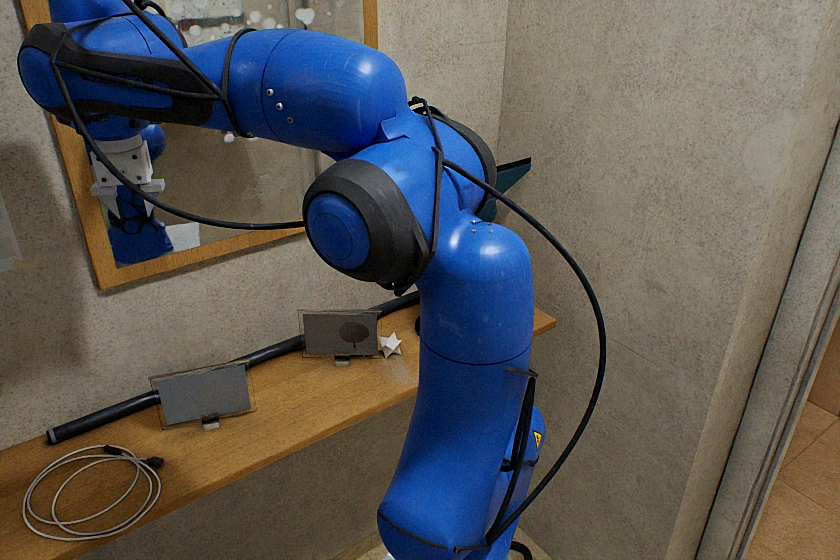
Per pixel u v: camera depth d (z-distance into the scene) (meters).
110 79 0.619
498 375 0.601
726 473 1.557
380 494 1.910
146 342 1.259
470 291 0.562
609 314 1.486
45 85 0.669
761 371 1.403
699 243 1.245
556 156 1.474
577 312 1.568
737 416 1.470
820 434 2.434
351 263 0.547
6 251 1.045
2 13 0.919
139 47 0.717
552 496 1.871
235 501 1.571
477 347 0.582
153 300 1.233
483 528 0.661
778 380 1.377
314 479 1.710
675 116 1.208
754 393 1.433
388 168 0.545
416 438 0.660
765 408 1.422
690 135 1.194
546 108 1.456
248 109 0.613
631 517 1.627
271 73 0.587
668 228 1.291
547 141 1.483
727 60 1.100
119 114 0.657
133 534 1.427
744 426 1.478
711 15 1.099
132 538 1.430
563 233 1.528
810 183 1.184
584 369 1.607
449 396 0.617
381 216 0.522
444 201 0.571
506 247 0.568
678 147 1.221
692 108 1.176
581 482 1.746
